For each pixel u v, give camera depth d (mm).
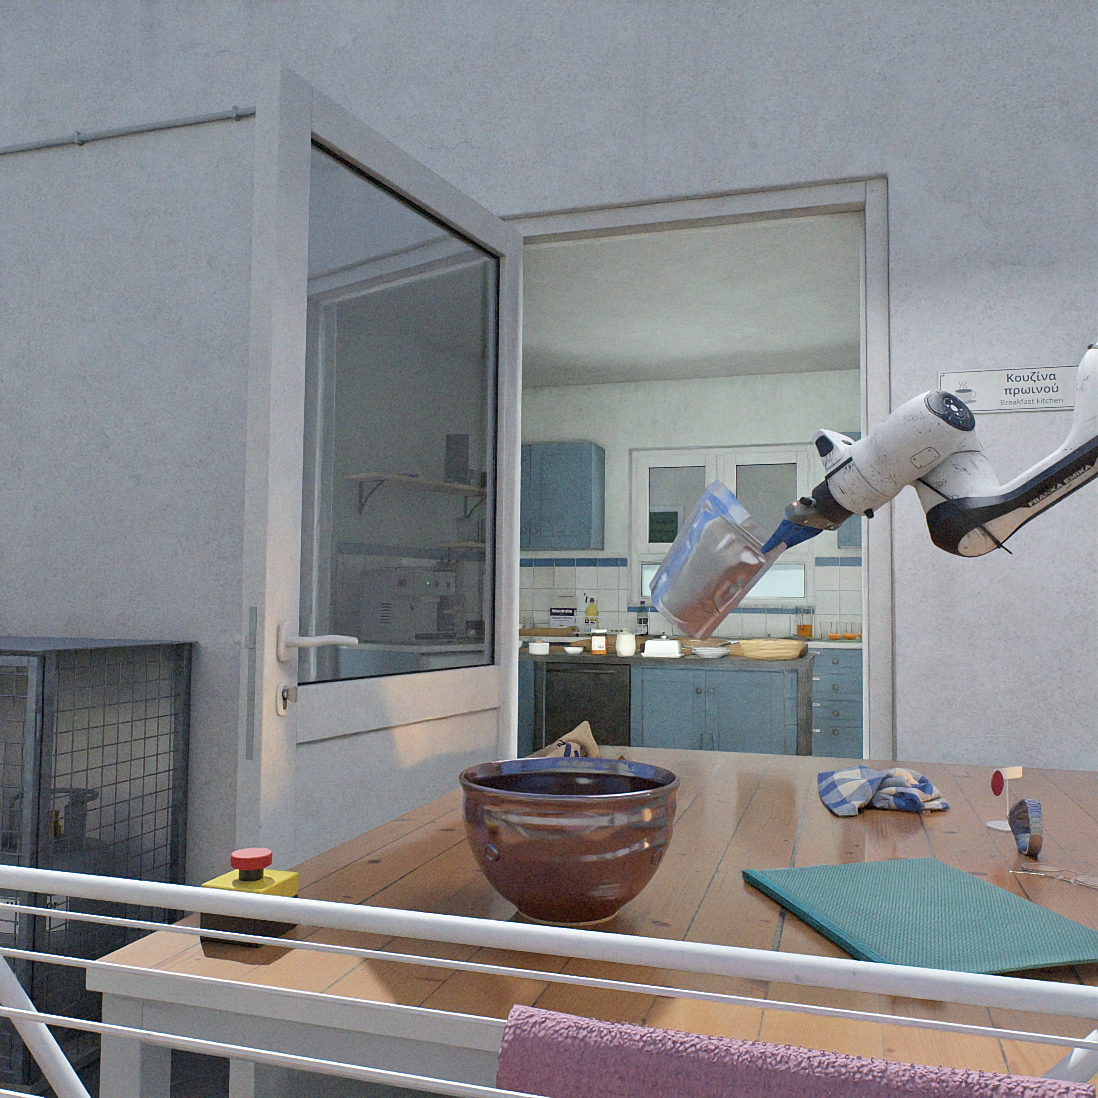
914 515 2184
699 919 1020
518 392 2462
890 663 2205
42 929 2203
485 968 590
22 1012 518
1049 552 2100
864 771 1715
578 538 6222
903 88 2243
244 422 2708
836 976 582
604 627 6112
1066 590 2086
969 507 1189
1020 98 2168
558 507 6280
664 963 612
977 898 1042
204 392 2752
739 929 990
